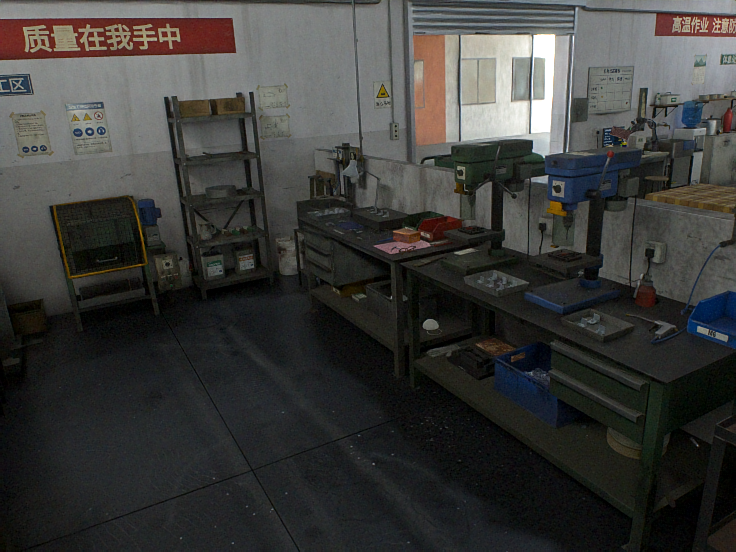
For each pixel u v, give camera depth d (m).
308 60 5.558
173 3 4.851
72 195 4.859
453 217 3.861
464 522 2.410
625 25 7.514
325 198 4.990
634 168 8.159
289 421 3.224
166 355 4.131
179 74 5.024
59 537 2.434
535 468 2.722
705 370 2.039
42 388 3.736
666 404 1.966
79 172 4.839
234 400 3.475
